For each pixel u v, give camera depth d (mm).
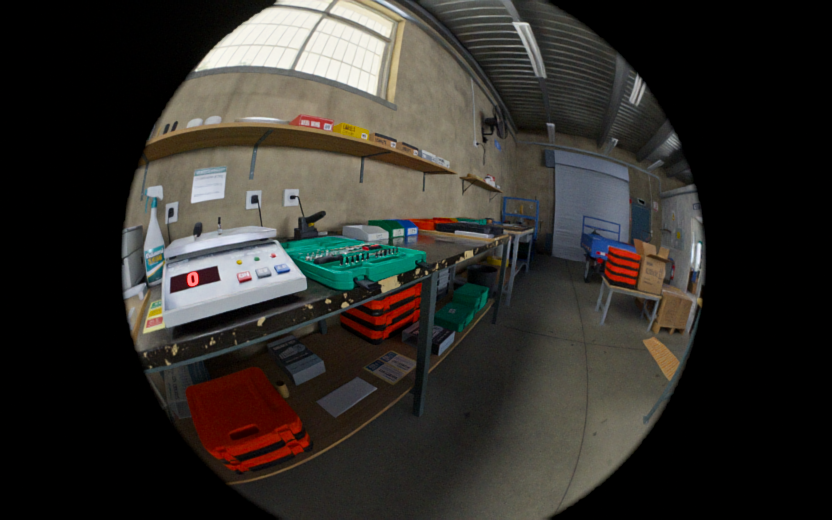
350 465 567
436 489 463
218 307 216
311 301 338
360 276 420
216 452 134
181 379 334
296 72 744
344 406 723
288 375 807
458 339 1300
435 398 1064
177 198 445
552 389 1001
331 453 613
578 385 955
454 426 852
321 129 869
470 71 2433
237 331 222
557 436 616
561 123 4119
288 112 843
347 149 1157
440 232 1322
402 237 1134
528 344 1561
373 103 1312
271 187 914
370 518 264
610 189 4174
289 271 345
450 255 754
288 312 299
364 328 1214
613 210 4242
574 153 4539
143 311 98
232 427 282
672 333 788
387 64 1386
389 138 1261
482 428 817
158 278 228
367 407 740
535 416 820
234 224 779
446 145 2245
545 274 3674
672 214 2042
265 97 680
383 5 838
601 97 1879
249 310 271
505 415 883
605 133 2970
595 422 570
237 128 496
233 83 449
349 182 1335
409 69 1495
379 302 1148
